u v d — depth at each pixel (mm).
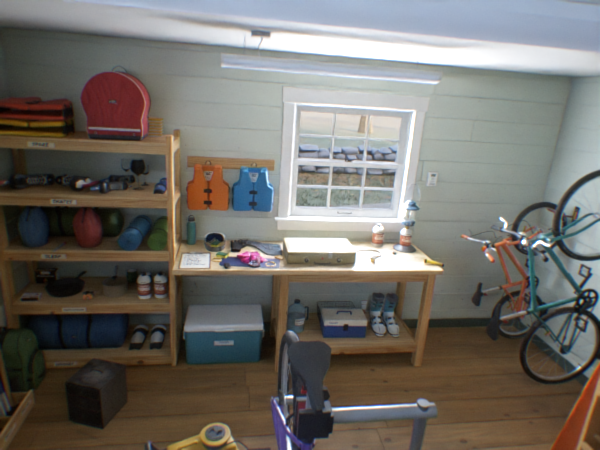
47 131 2861
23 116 2742
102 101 2783
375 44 2410
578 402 2537
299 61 2274
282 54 3315
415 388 3367
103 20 2224
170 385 3204
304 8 535
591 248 3508
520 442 2904
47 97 3153
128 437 2715
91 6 1796
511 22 565
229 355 3483
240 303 3897
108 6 1765
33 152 3250
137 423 2830
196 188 3401
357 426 2940
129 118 2844
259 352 3525
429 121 3658
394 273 3298
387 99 3523
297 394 1380
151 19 2057
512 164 3908
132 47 3141
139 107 2837
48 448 2594
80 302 3171
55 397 3003
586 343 3539
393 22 569
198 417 2918
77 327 3302
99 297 3262
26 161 3262
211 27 2191
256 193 3498
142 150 2895
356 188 3788
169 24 2193
